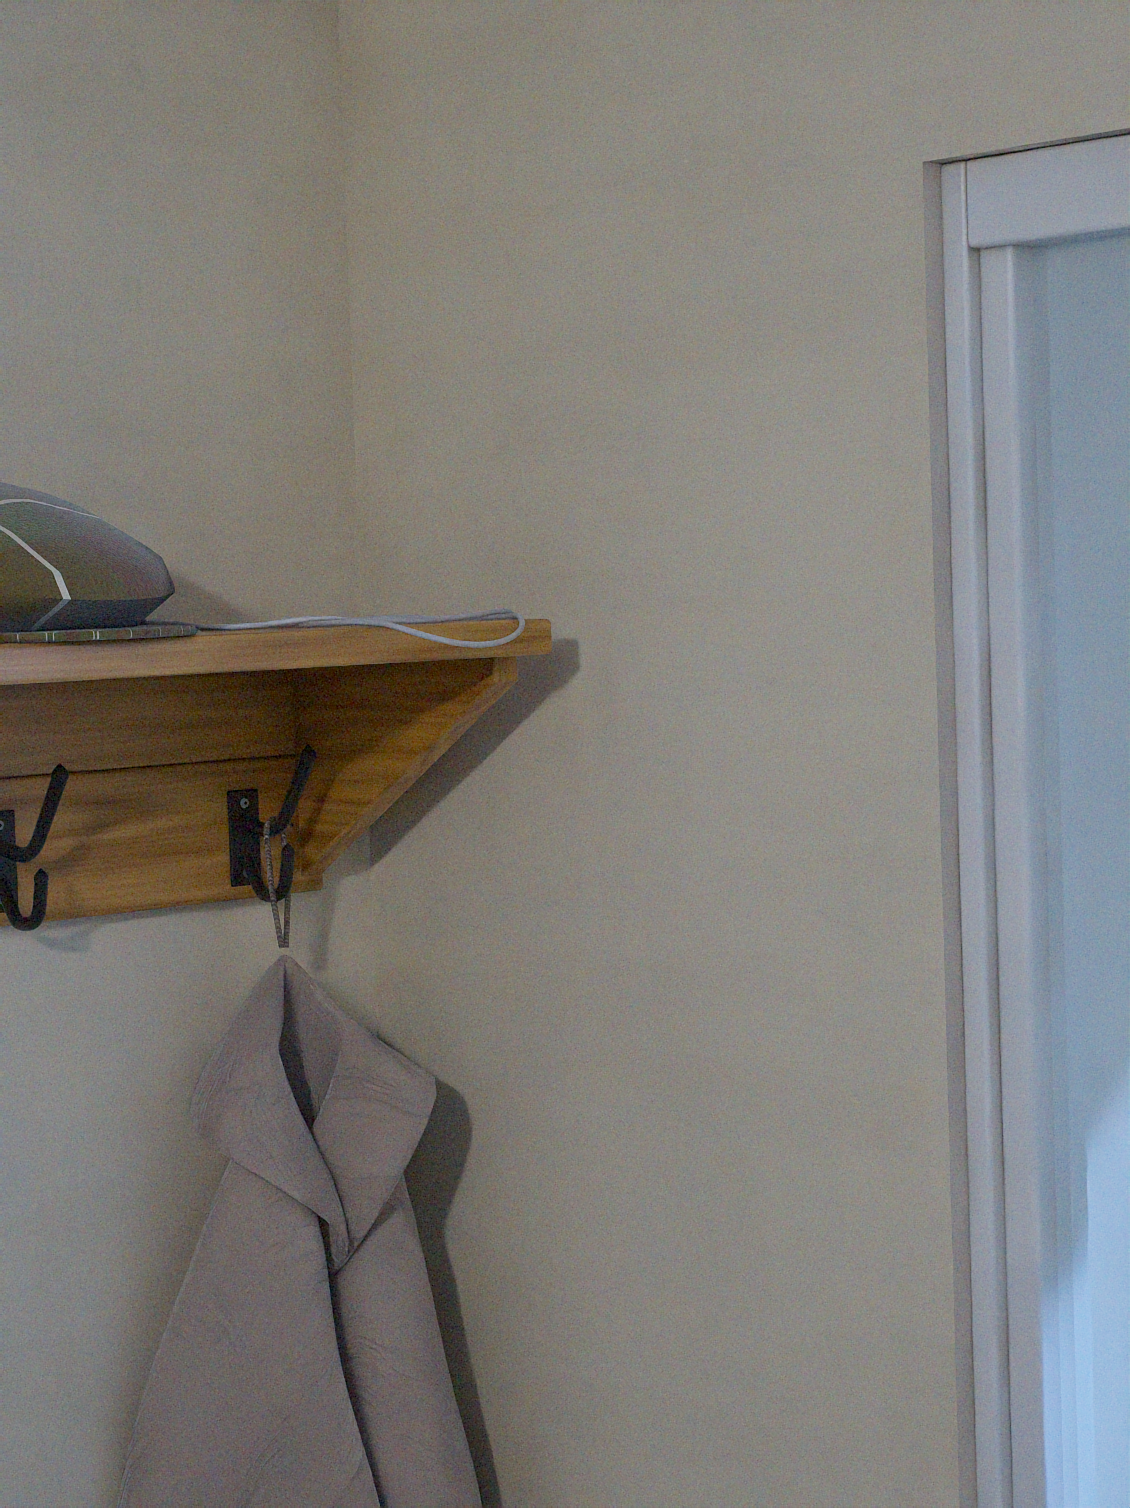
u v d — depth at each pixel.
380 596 1.947
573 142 1.787
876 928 1.648
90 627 1.579
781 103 1.662
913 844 1.624
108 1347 1.849
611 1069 1.812
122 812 1.827
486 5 1.836
